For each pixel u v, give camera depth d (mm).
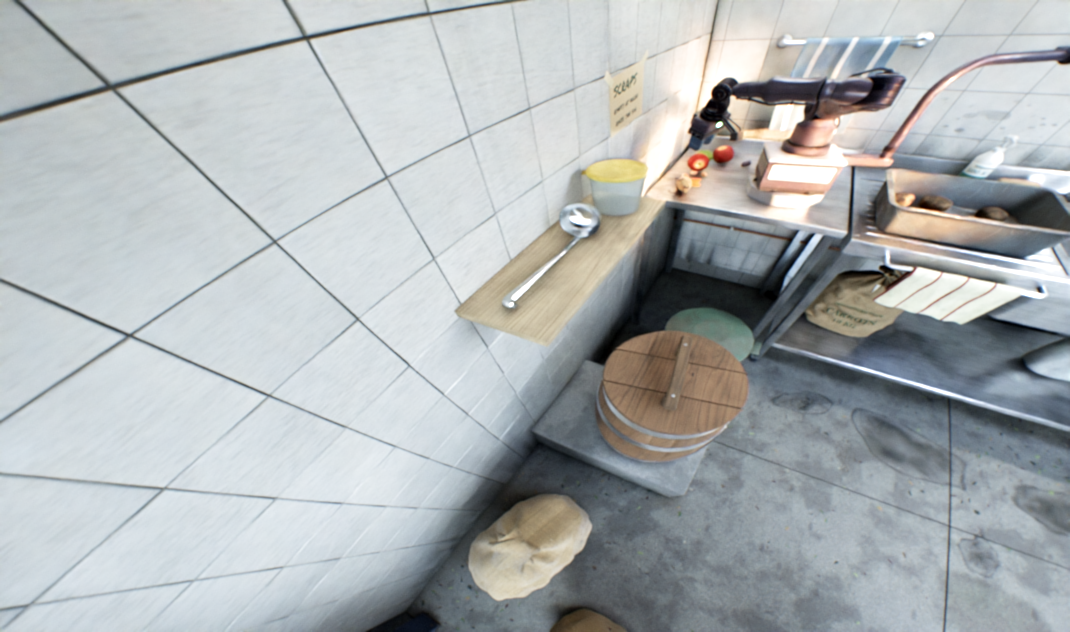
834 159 820
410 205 400
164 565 316
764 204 992
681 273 2039
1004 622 798
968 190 815
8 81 138
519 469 1393
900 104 897
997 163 842
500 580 763
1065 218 654
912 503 1055
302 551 501
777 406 1398
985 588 858
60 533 231
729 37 962
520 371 934
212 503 340
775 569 1006
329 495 504
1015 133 814
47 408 202
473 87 381
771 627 902
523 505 918
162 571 316
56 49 145
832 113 699
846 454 1212
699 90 1148
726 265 1842
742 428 1361
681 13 737
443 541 1060
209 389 295
